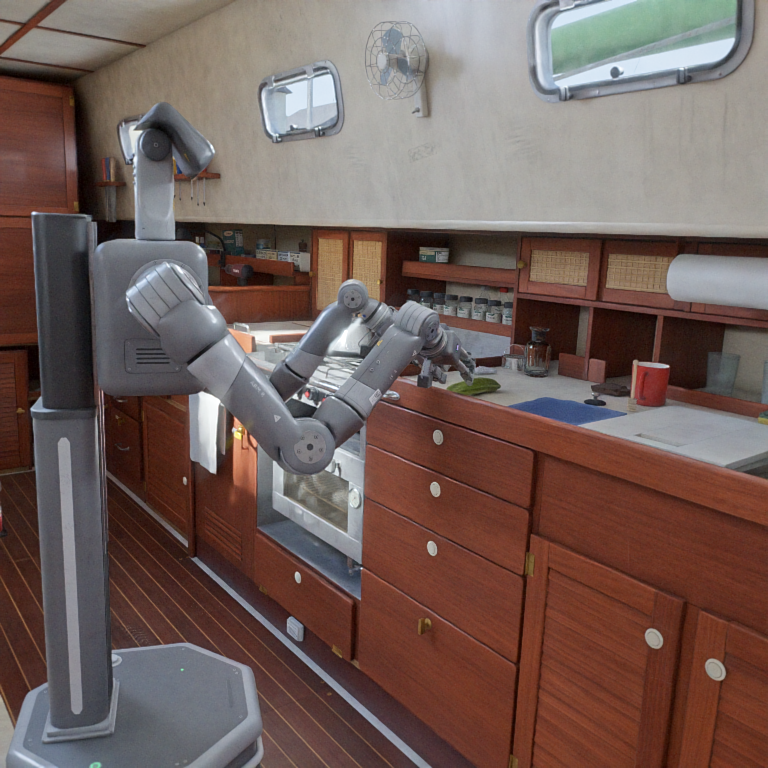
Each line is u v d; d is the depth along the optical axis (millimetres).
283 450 1230
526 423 1427
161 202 1378
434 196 1870
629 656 1291
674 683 1229
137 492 3507
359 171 2089
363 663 1968
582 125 1467
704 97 1260
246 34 2359
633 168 1404
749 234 1264
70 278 1319
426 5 1708
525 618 1477
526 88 1549
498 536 1518
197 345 1181
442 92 1745
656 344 1761
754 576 1113
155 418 3158
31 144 3574
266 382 1238
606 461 1287
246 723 1536
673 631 1212
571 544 1389
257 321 2874
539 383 1878
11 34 2888
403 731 1882
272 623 2419
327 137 2166
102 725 1484
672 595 1215
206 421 2570
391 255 2576
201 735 1493
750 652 1111
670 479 1191
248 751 1546
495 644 1554
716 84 1238
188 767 1405
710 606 1174
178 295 1172
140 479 3403
